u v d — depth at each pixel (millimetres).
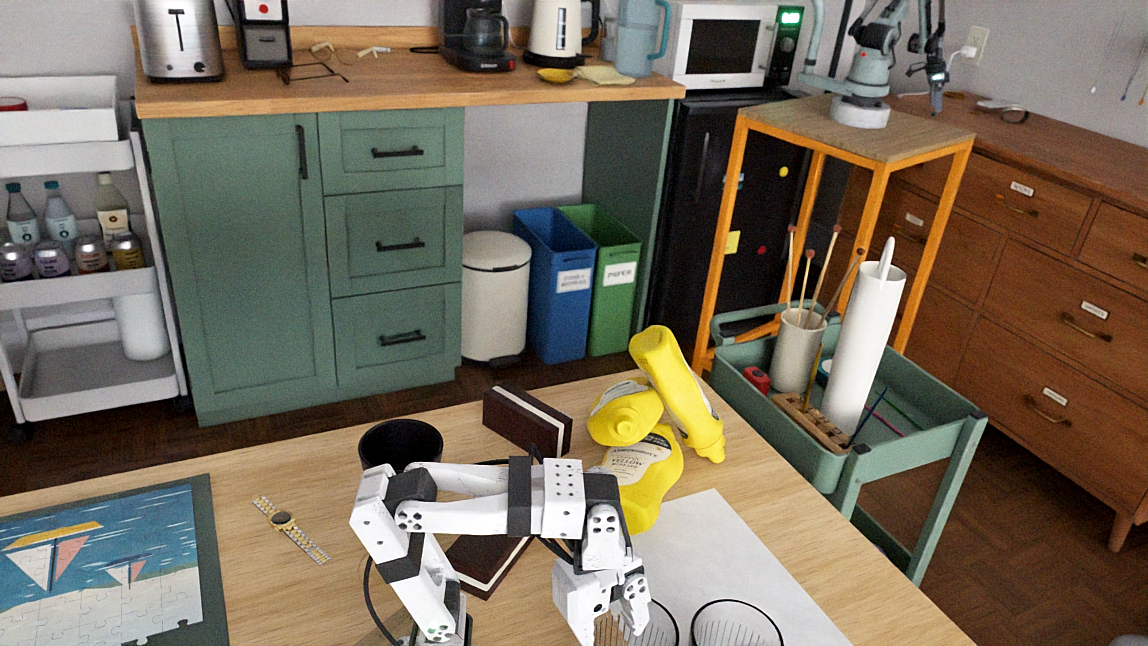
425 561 623
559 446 996
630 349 980
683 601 824
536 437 990
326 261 2005
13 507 861
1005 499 2161
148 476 919
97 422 2124
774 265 2698
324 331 2095
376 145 1928
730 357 1265
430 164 2012
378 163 1952
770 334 2853
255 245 1915
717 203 2457
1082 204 1919
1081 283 1950
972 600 1836
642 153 2418
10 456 1983
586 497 565
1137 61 2188
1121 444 1919
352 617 774
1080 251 1946
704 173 2379
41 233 2035
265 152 1823
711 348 2471
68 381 2140
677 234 2445
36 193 2107
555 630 781
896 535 2003
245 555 830
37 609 744
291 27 2153
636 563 618
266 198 1873
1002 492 2186
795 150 2493
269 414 2214
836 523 947
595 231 2766
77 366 2203
